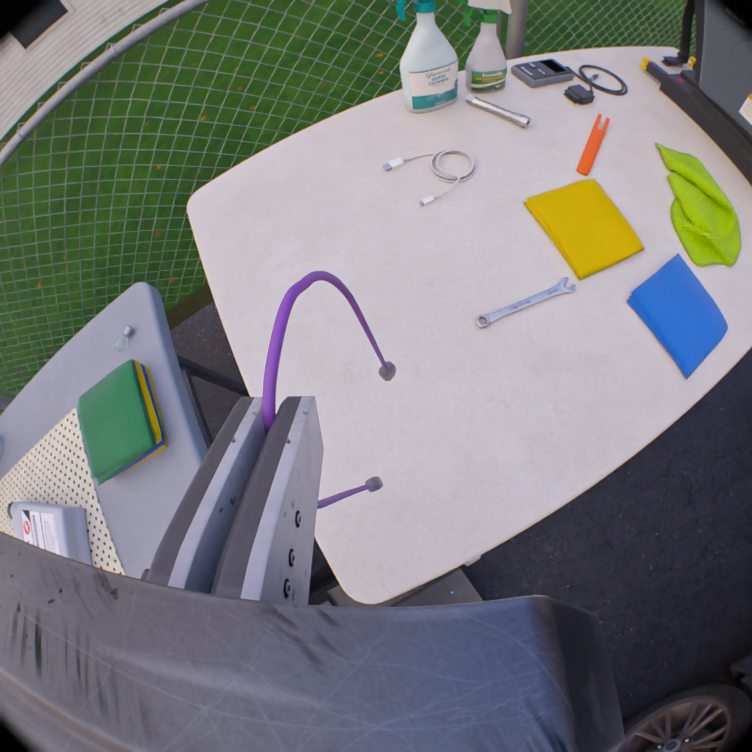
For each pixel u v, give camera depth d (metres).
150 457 0.503
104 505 0.501
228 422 0.085
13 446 0.565
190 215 0.597
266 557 0.053
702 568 0.931
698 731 0.531
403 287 0.506
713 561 0.926
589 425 0.434
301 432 0.082
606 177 0.505
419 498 0.446
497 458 0.443
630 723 0.781
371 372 0.487
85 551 0.471
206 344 1.369
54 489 0.523
